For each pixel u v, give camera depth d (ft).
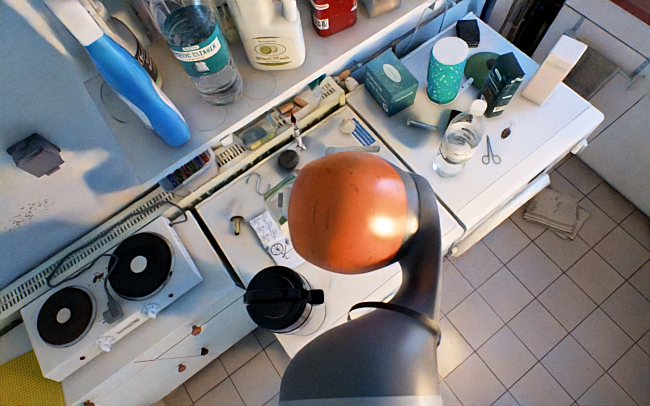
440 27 4.342
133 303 3.100
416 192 1.187
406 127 3.780
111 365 3.116
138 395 4.215
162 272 3.127
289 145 3.797
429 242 1.162
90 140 2.736
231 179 3.803
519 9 5.793
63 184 2.889
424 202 1.181
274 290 1.912
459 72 3.400
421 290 1.073
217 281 3.322
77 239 3.482
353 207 1.001
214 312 3.552
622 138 5.355
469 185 3.487
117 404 3.946
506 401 5.162
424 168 3.590
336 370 0.832
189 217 3.583
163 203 3.446
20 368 3.148
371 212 1.025
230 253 3.419
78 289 3.129
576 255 5.843
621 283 5.631
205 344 4.323
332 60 2.226
